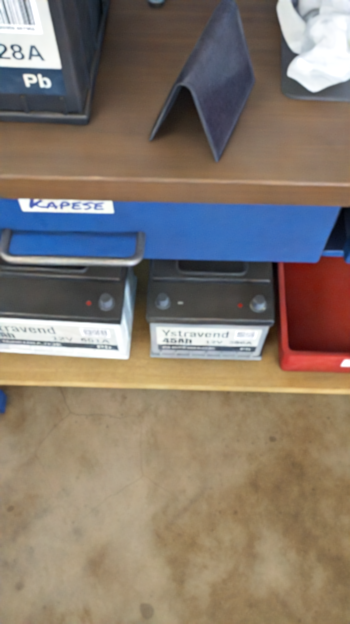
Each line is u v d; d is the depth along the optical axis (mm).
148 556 1148
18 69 473
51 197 520
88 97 522
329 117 526
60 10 423
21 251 647
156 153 507
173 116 526
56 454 1236
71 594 1119
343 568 1139
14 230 609
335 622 1098
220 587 1124
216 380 1073
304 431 1258
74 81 481
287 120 524
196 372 1080
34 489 1205
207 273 949
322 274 1167
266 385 1068
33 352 1089
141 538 1163
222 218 580
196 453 1237
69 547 1156
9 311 944
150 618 1101
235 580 1130
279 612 1105
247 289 961
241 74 510
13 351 1091
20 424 1265
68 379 1074
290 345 1099
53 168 500
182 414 1275
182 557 1148
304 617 1102
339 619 1100
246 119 525
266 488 1206
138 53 562
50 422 1267
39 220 592
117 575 1133
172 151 508
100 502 1193
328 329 1114
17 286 964
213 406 1283
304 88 537
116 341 1025
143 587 1124
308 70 538
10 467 1224
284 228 592
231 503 1193
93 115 527
